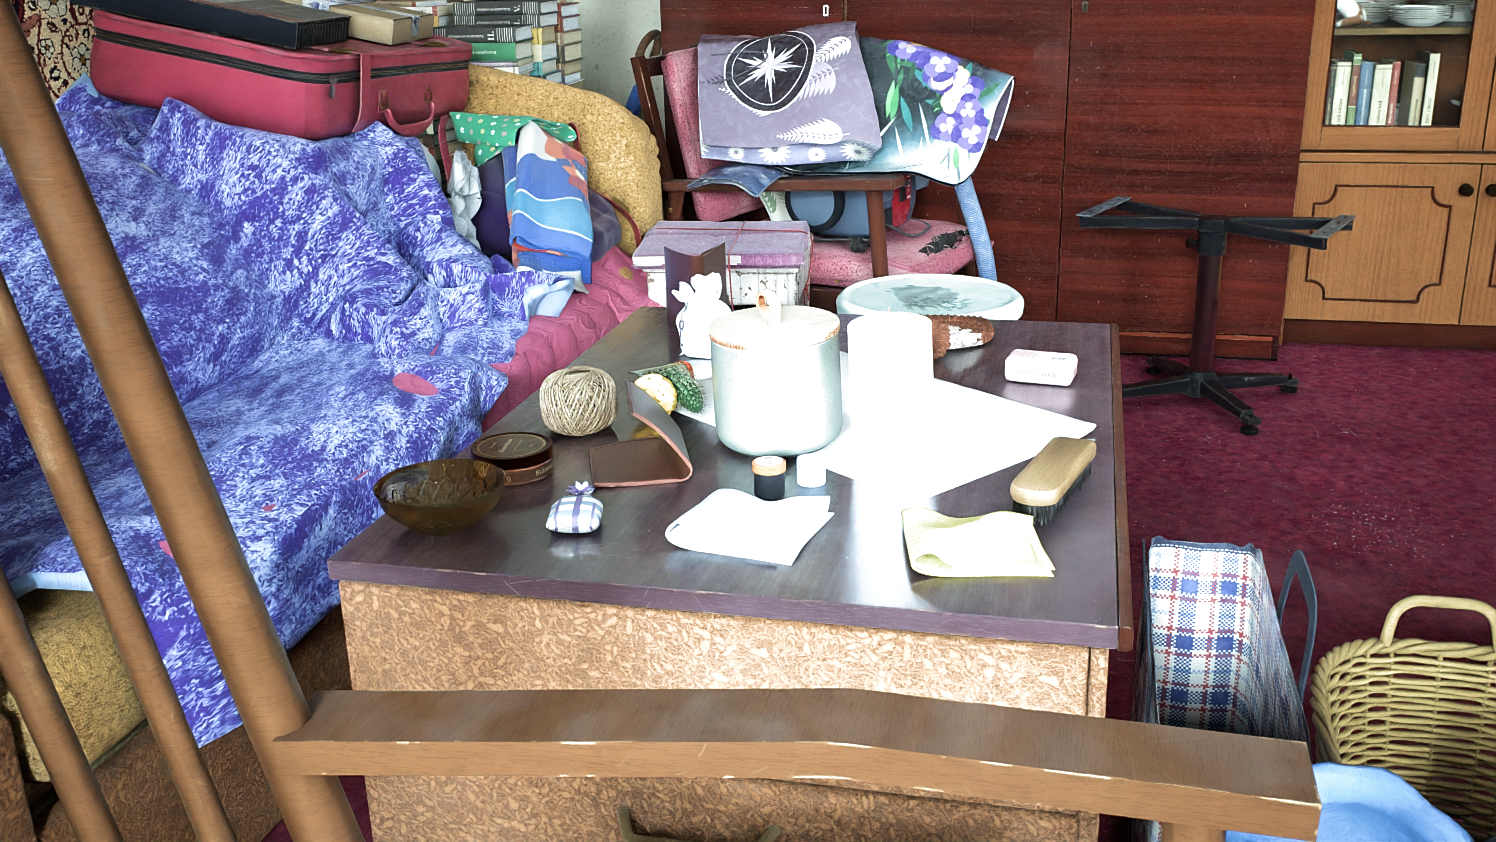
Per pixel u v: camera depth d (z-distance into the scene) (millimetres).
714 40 3047
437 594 1272
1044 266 3486
